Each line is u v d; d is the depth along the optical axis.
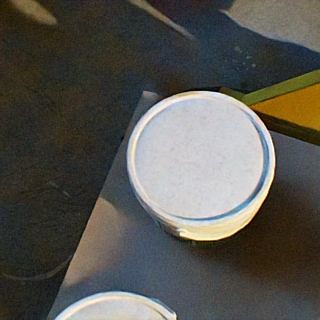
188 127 1.496
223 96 1.511
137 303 1.384
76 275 1.610
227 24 2.247
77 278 1.607
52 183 2.114
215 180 1.451
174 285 1.584
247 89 2.165
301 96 1.717
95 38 2.269
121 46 2.252
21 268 2.035
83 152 2.140
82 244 1.633
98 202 1.664
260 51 2.205
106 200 1.664
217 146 1.476
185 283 1.583
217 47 2.222
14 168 2.141
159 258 1.607
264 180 1.441
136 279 1.595
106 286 1.595
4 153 2.160
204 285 1.578
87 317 1.380
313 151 1.662
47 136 2.168
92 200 2.086
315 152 1.661
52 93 2.216
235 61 2.201
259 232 1.608
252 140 1.476
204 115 1.502
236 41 2.224
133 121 1.726
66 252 2.040
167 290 1.581
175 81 2.195
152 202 1.445
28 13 2.322
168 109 1.515
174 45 2.237
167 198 1.448
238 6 2.265
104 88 2.207
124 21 2.282
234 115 1.498
